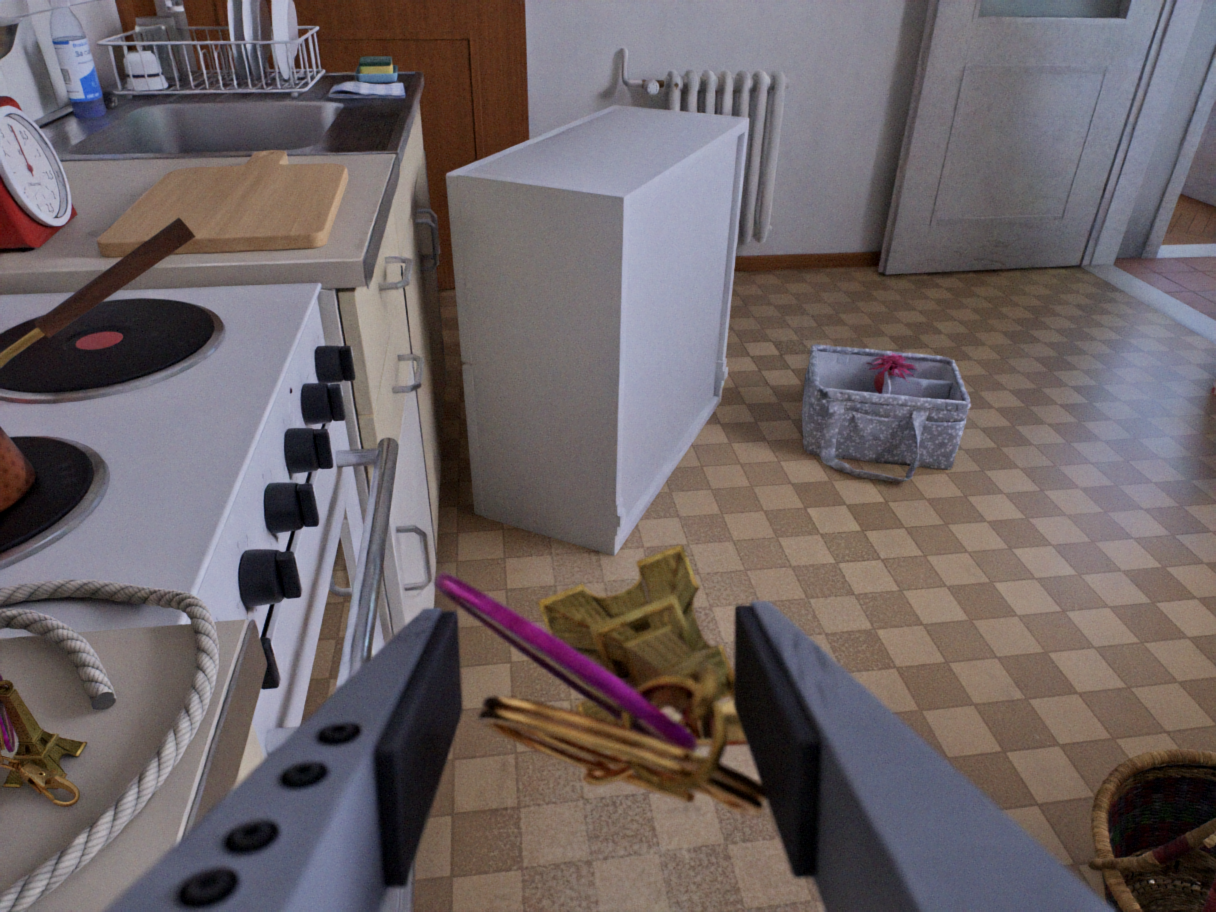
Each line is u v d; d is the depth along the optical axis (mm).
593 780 95
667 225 1665
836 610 1658
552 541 1830
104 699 350
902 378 2148
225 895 51
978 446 2191
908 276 3255
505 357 1648
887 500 1979
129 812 305
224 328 727
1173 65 2993
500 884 1175
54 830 306
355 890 64
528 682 1490
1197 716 1442
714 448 2164
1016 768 1349
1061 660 1551
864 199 3200
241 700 375
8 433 579
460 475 2042
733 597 1686
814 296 3063
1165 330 2854
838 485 2029
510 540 1831
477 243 1545
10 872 292
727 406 2353
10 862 295
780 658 85
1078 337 2792
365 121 1401
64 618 427
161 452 561
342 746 68
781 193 3143
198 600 401
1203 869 1170
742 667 96
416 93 1622
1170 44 2951
